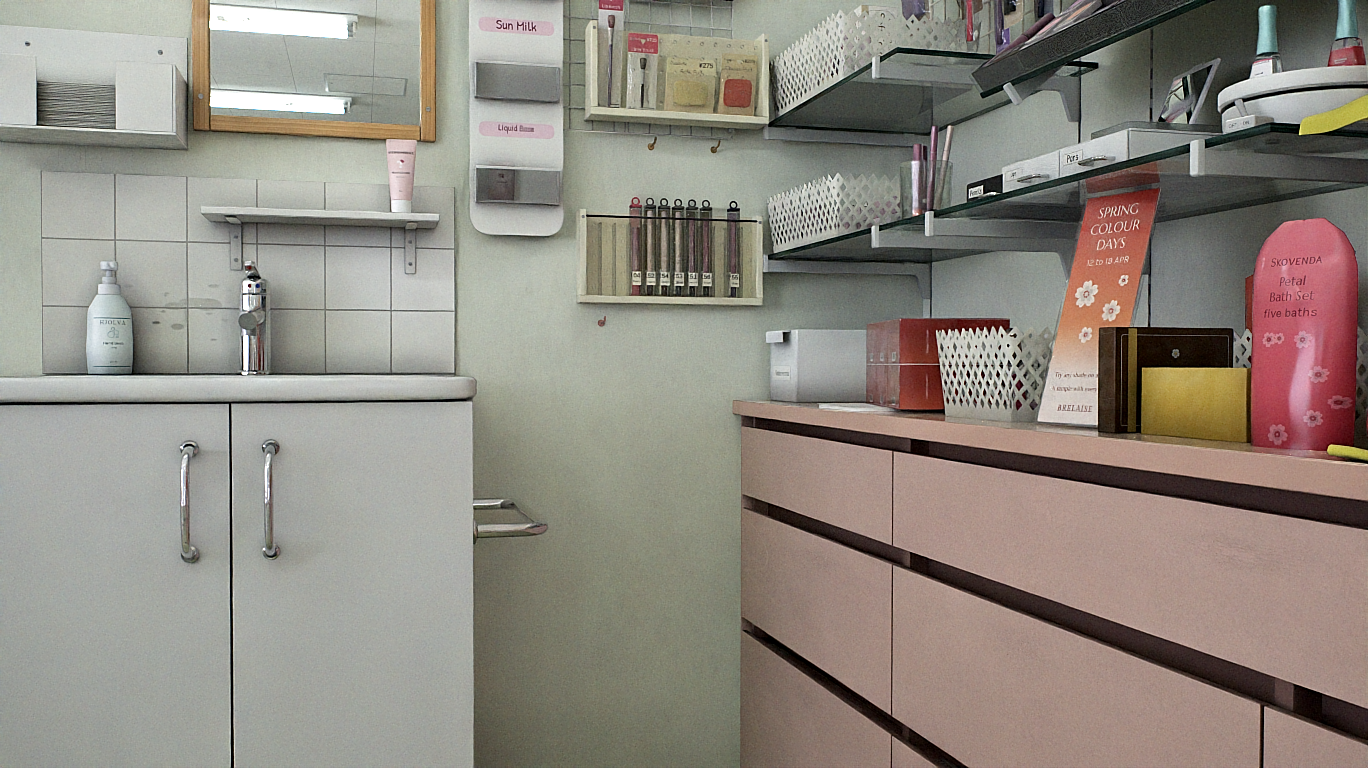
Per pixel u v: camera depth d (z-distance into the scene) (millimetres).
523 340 1946
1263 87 981
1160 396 1045
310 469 1471
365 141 1874
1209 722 915
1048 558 1129
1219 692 904
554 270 1957
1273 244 912
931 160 1605
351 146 1868
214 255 1813
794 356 1920
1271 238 915
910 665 1414
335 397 1467
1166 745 964
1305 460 801
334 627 1482
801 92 2037
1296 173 998
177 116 1698
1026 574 1166
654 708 2017
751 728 1992
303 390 1455
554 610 1968
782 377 1974
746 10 2035
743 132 2038
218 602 1446
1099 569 1051
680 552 2024
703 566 2035
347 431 1482
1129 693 1010
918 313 2132
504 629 1947
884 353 1607
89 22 1766
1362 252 1198
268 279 1834
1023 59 1412
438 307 1903
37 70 1746
